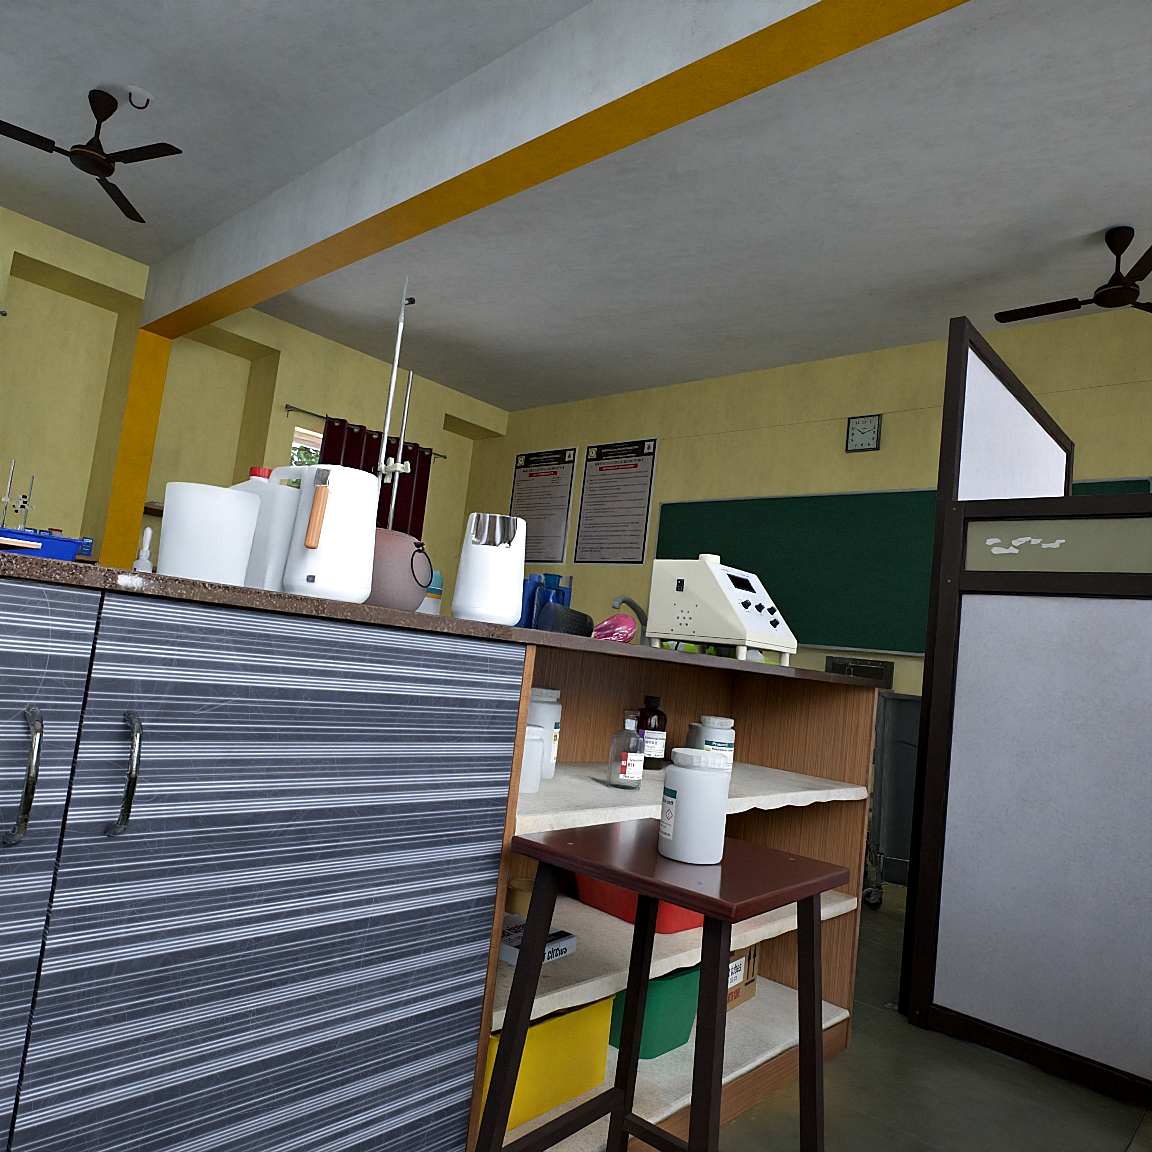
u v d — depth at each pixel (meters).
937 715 2.291
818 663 6.393
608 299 6.101
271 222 5.090
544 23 3.505
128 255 6.308
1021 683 2.180
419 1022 1.067
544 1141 1.160
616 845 1.132
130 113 4.488
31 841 0.744
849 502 6.398
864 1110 1.737
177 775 0.837
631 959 1.318
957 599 2.303
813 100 3.778
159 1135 0.831
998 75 3.500
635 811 1.392
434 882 1.080
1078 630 2.110
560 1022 1.440
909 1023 2.224
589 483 8.277
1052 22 3.200
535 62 3.551
